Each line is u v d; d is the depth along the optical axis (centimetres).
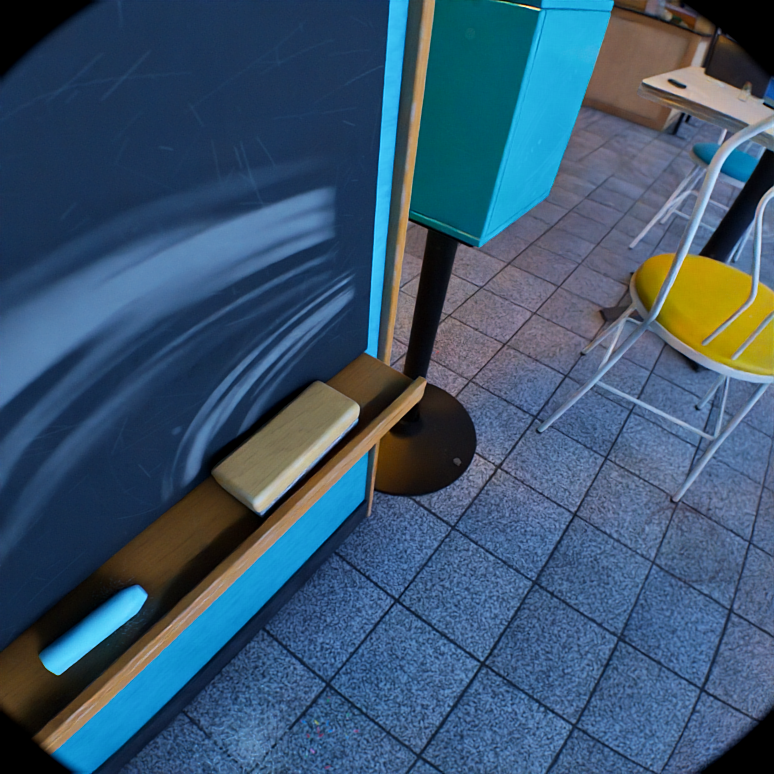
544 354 132.7
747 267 178.1
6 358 17.6
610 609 86.7
